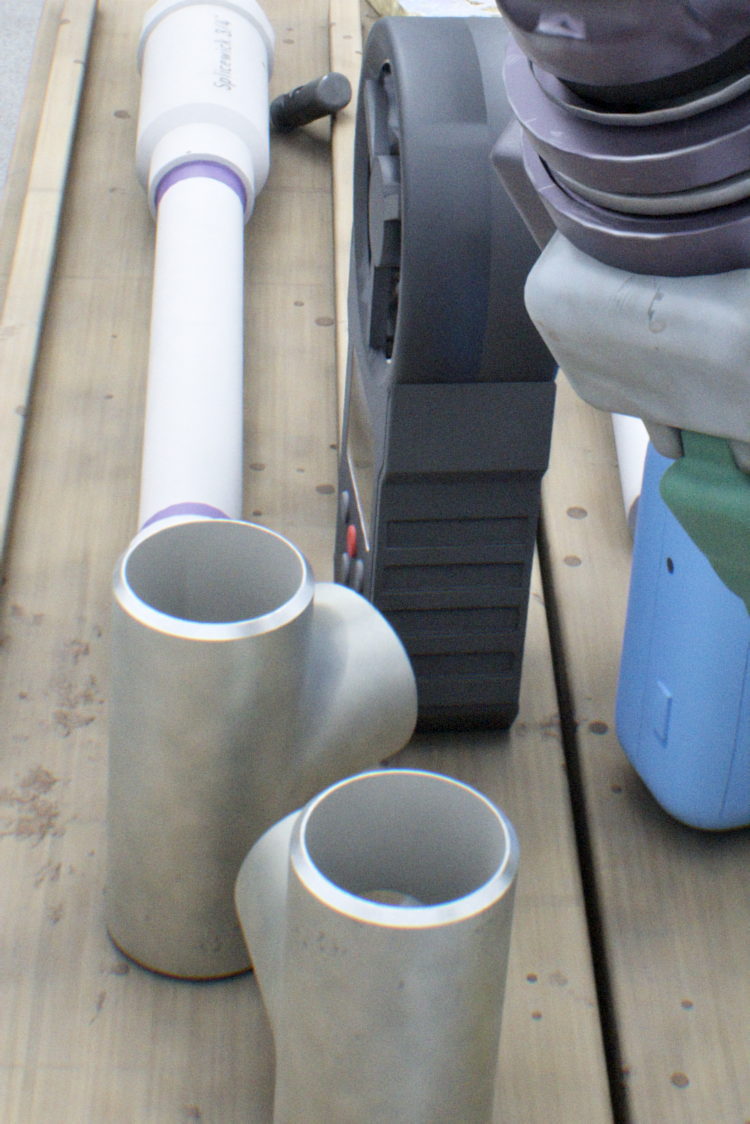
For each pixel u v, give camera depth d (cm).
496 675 65.7
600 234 43.6
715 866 63.5
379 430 62.7
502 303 59.5
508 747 66.8
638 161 42.0
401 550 63.5
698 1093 57.1
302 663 56.6
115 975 58.9
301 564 57.0
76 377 80.6
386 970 48.2
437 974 48.4
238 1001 58.5
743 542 46.4
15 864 61.7
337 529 70.6
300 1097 50.5
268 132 90.2
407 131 59.1
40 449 77.0
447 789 51.2
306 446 78.3
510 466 62.2
